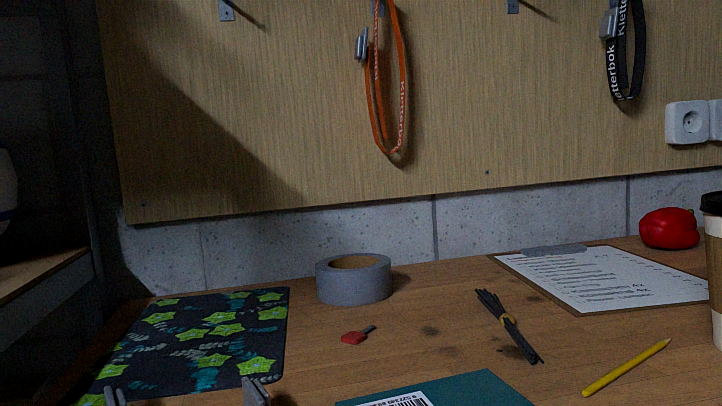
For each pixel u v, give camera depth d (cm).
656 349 48.2
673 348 49.2
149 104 76.5
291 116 81.1
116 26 74.3
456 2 84.7
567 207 95.8
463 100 86.9
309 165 82.6
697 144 98.0
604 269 75.7
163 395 47.1
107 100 77.0
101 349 60.0
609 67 88.8
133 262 80.5
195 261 82.5
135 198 77.6
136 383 50.0
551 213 95.2
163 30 75.7
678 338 51.3
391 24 82.8
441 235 91.1
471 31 85.8
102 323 78.5
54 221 77.4
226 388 47.6
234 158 80.0
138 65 75.5
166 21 75.6
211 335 61.4
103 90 76.7
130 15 74.5
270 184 81.6
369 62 82.7
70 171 75.1
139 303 77.5
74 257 67.8
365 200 85.3
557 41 89.3
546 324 57.4
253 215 83.6
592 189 96.5
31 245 77.1
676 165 97.5
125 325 67.9
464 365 48.9
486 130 88.4
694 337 51.2
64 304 79.0
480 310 63.5
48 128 75.7
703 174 101.5
